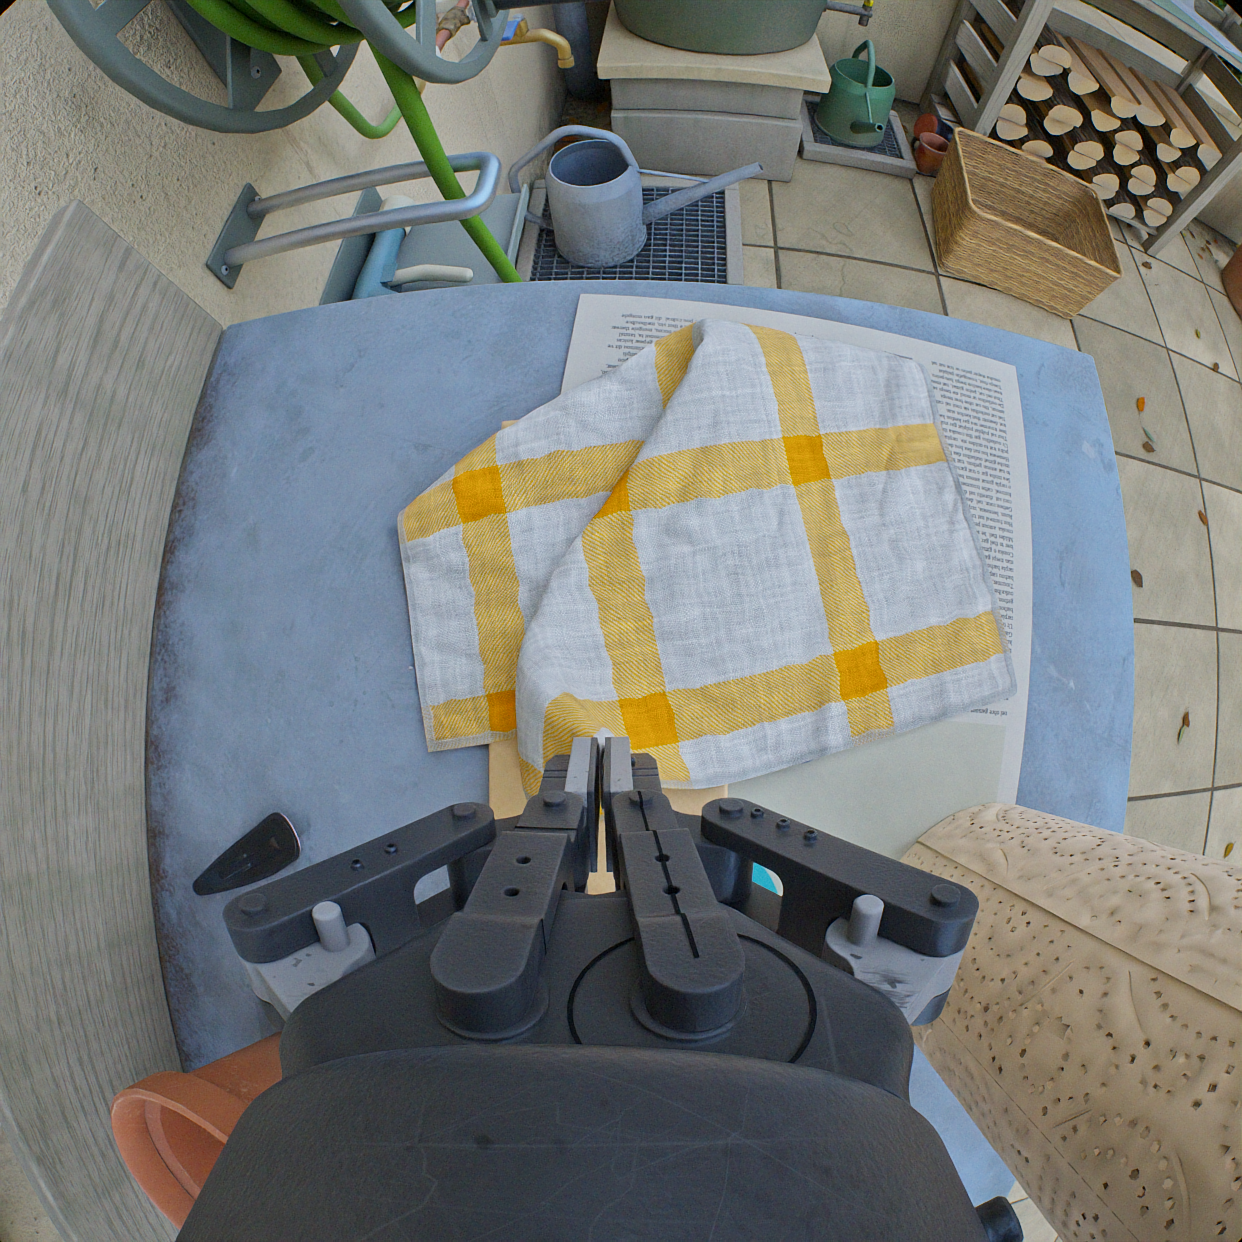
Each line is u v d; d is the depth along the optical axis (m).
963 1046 0.113
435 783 0.221
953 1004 0.126
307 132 0.357
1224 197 0.924
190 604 0.238
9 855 0.137
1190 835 0.921
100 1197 0.109
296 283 0.417
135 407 0.205
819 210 1.153
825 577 0.214
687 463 0.200
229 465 0.245
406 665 0.227
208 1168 0.141
